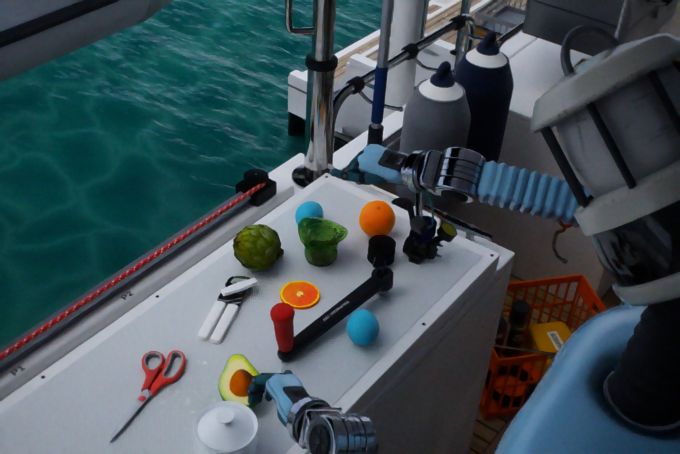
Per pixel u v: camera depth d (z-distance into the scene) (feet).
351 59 15.806
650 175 2.151
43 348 5.097
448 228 5.716
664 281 2.156
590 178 2.287
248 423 4.412
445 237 5.681
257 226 5.559
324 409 3.729
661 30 11.814
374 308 5.454
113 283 5.340
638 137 2.159
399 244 5.972
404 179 4.428
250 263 5.514
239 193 6.294
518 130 9.076
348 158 8.117
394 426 5.562
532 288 9.912
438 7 20.248
